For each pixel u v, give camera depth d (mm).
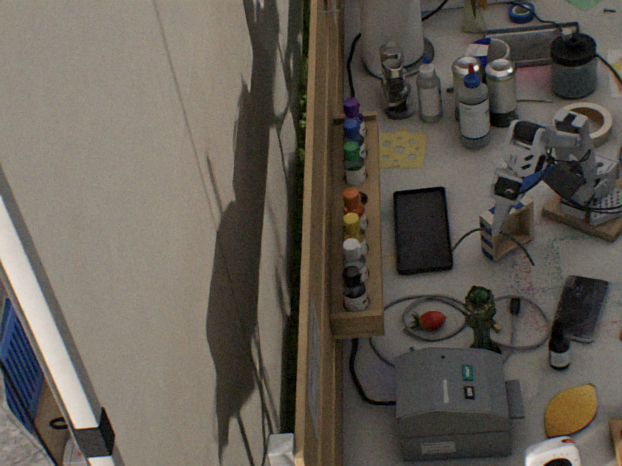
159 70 1879
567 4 2662
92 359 1418
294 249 3323
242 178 2533
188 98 2066
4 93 1213
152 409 1663
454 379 1859
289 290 3073
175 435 1776
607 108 2410
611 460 1859
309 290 1690
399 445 1929
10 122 1222
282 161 3155
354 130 2143
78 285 1390
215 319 2138
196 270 2017
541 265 2150
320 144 2002
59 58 1394
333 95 2311
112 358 1498
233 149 2457
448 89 2509
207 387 2015
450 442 1866
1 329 1996
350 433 1959
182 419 1824
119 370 1523
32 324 1196
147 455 1619
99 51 1558
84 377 1269
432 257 2197
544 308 2081
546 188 2281
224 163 2342
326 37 2271
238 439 2248
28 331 1218
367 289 1964
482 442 1865
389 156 2404
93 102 1510
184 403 1844
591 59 2393
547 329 2043
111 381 1486
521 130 1889
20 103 1255
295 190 3364
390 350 2065
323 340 1804
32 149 1278
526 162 1880
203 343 2018
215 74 2335
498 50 2450
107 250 1514
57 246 1329
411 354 1906
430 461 1901
